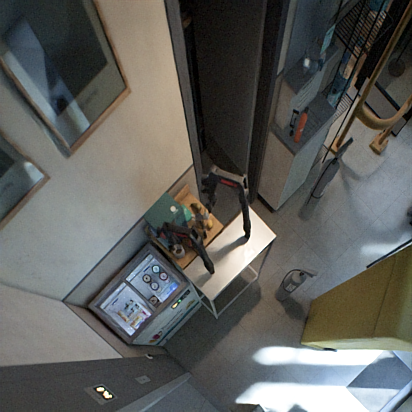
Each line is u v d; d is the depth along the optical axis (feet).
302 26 3.681
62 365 2.673
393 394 8.120
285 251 7.630
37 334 2.787
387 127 6.366
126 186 3.452
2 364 2.014
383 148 7.431
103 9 1.971
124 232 4.134
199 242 3.488
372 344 4.731
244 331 7.755
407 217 7.724
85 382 2.753
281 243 7.607
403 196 7.671
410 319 3.579
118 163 3.091
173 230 3.343
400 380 8.095
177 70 2.771
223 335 7.735
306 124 5.163
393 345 4.292
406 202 7.688
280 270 7.666
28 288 3.481
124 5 2.047
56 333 3.152
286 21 3.427
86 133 2.515
